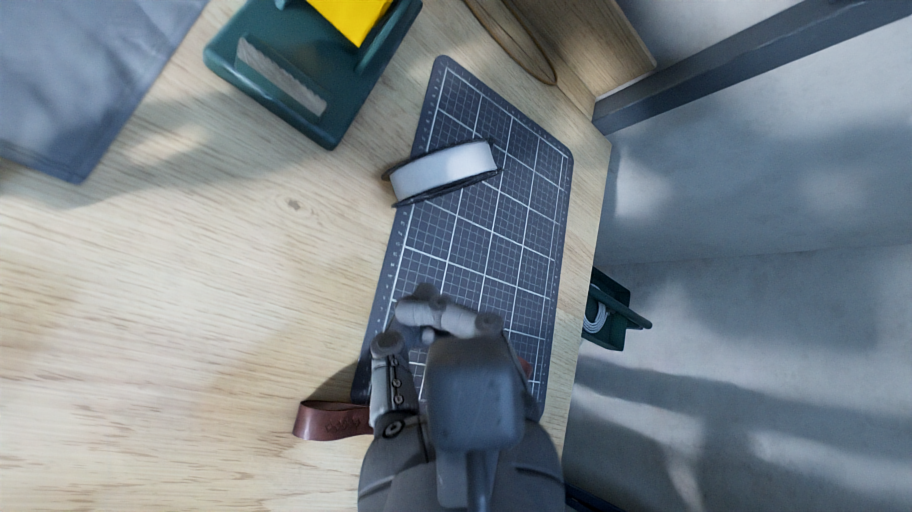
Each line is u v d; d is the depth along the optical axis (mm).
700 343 920
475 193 374
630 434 963
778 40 361
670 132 610
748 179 664
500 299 382
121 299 205
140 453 204
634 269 1148
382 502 86
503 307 383
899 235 694
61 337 190
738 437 790
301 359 260
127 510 199
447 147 239
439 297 144
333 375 273
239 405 235
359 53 289
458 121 369
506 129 412
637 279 1126
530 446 91
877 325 697
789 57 373
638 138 643
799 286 812
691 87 435
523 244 412
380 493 87
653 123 602
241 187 247
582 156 506
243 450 234
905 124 486
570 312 457
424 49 354
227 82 248
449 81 367
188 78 234
